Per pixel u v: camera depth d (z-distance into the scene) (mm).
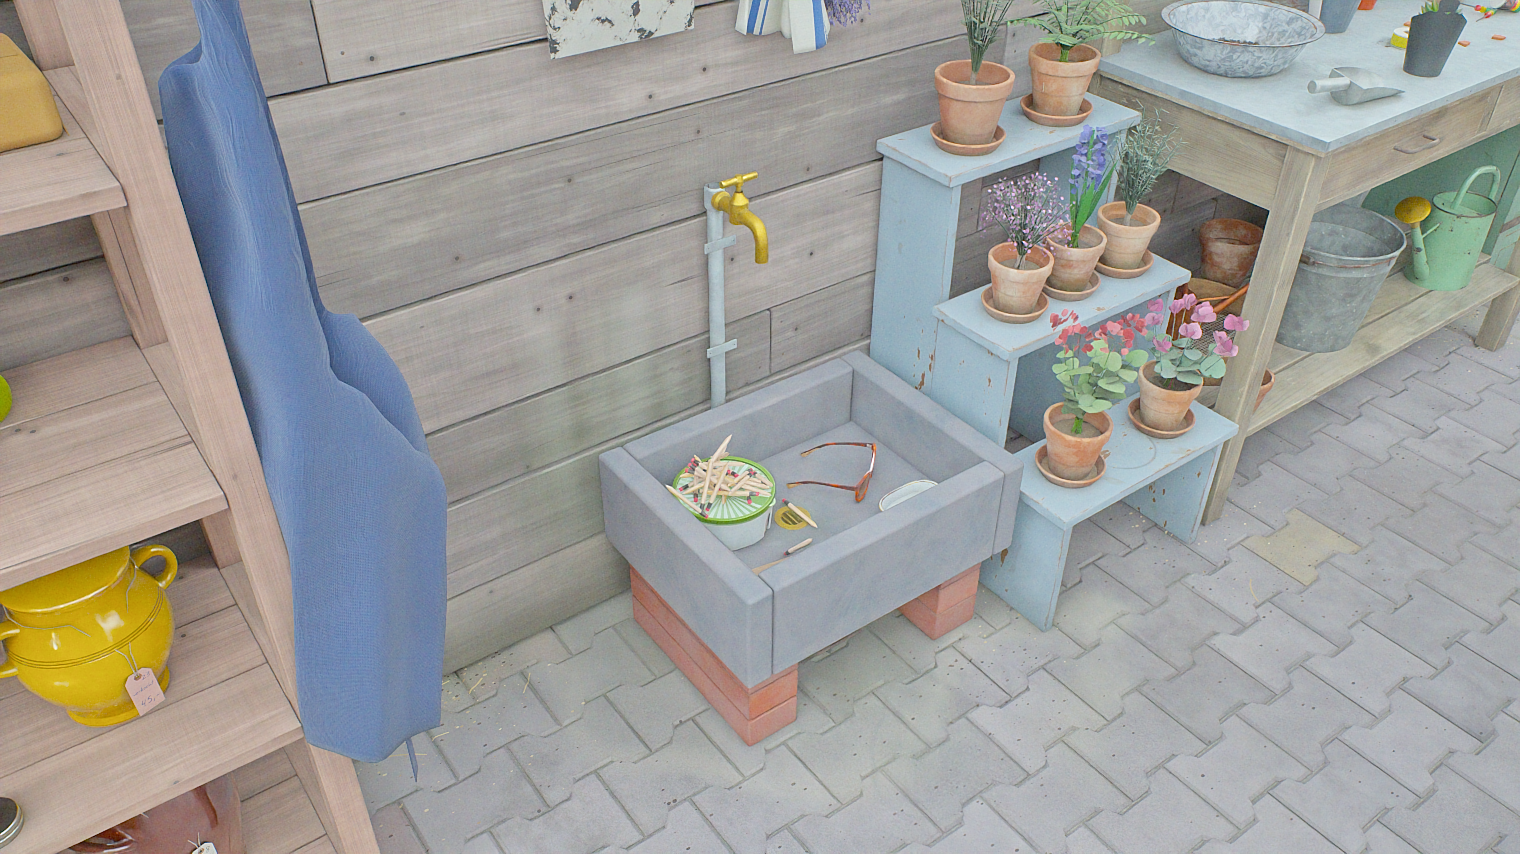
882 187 2255
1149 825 1981
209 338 1214
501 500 2085
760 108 2002
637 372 2129
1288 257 2207
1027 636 2323
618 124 1857
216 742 1506
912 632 2330
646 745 2115
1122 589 2430
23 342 1494
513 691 2205
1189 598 2411
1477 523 2600
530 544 2177
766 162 2067
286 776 1927
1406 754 2100
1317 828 1980
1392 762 2086
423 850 1940
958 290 2564
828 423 2387
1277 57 2225
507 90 1717
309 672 1446
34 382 1472
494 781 2044
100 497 1296
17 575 1210
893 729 2138
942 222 2152
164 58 1432
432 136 1683
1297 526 2590
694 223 2038
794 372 2376
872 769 2072
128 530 1258
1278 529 2590
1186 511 2510
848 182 2208
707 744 2109
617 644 2300
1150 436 2340
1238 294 2698
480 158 1751
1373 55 2392
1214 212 3029
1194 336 2181
